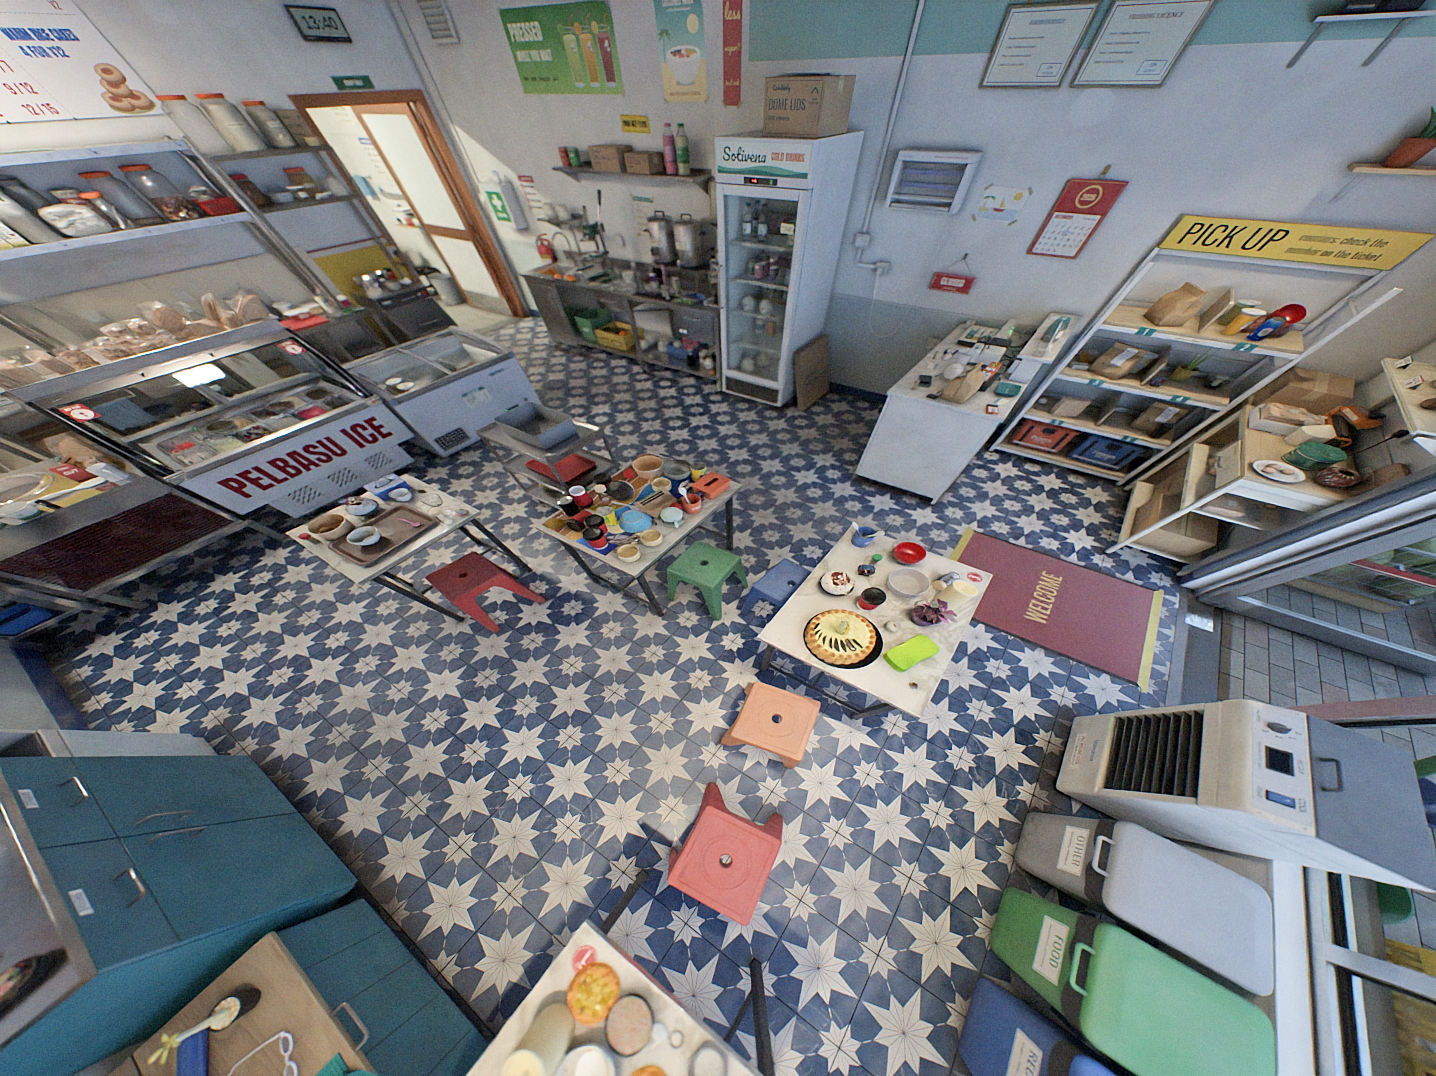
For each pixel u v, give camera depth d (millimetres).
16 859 1004
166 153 2730
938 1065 1259
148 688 2098
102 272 2798
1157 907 1121
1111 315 2284
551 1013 868
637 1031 854
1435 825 1295
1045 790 1727
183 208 2752
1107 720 1665
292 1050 1039
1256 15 1550
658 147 2939
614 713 1970
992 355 2359
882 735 1881
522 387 3485
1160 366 2297
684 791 1751
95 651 2242
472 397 3202
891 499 2900
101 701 2059
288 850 1464
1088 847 1310
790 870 1572
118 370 2095
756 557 2581
